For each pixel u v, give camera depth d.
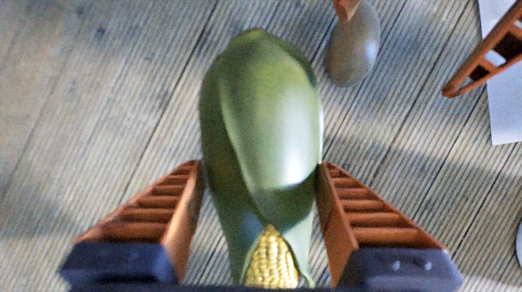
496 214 0.236
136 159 0.236
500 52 0.093
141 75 0.232
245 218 0.121
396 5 0.227
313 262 0.239
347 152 0.234
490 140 0.232
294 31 0.229
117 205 0.238
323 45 0.230
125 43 0.231
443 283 0.075
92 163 0.237
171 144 0.235
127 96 0.233
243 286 0.067
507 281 0.238
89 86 0.233
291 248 0.131
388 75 0.230
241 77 0.095
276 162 0.105
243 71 0.095
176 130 0.234
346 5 0.093
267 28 0.229
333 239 0.103
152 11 0.230
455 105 0.231
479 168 0.234
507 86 0.229
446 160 0.234
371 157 0.234
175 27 0.230
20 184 0.238
